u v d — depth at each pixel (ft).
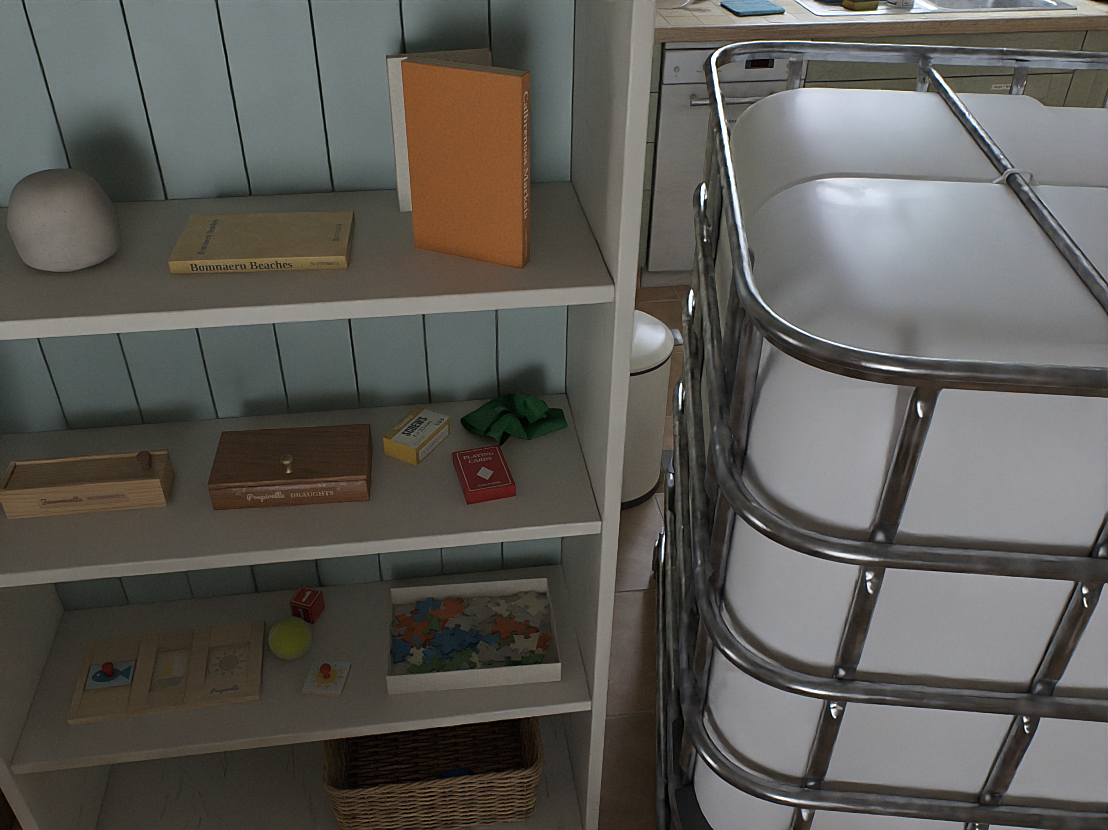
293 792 5.636
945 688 3.598
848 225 3.795
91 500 4.072
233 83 3.794
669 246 10.701
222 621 5.179
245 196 4.061
